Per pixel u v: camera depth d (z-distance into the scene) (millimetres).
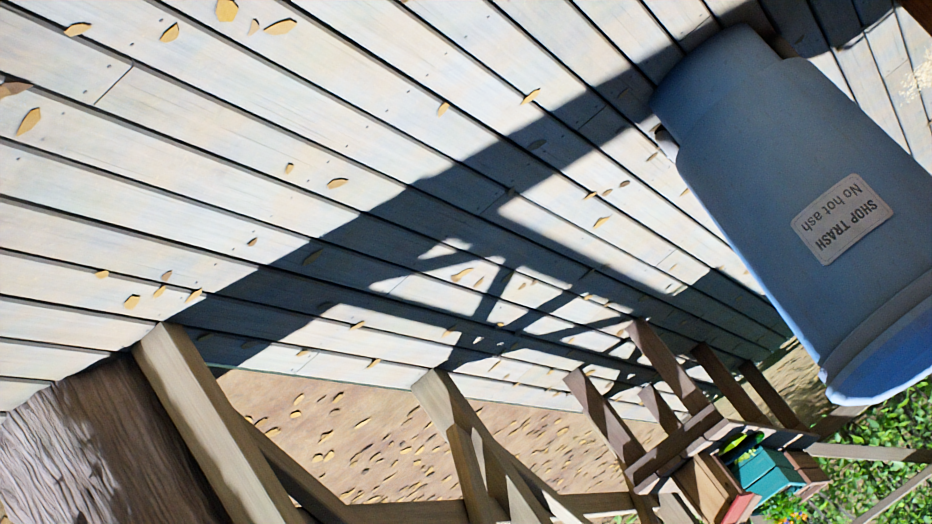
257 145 2149
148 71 1837
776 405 5889
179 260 2302
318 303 2784
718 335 5226
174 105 1932
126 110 1876
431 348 3412
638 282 4008
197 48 1855
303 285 2671
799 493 5659
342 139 2291
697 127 2820
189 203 2172
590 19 2562
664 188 3458
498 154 2705
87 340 2342
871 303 2585
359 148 2351
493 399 4121
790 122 2724
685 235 3898
